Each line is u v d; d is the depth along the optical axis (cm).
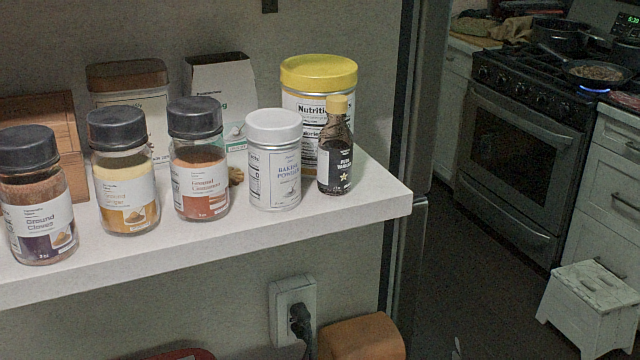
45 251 55.2
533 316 263.0
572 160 252.5
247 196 68.4
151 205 60.3
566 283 239.5
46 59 70.7
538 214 277.1
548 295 250.7
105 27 71.8
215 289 95.8
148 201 59.7
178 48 76.6
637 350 245.8
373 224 104.0
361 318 106.6
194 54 77.8
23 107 65.3
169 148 73.5
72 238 57.1
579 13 307.6
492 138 320.7
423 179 113.4
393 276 123.1
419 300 271.0
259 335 104.2
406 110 105.8
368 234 104.5
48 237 54.8
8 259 57.0
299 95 68.2
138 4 72.3
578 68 255.3
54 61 71.1
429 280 284.1
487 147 323.3
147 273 59.7
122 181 57.1
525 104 275.6
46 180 53.5
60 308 85.8
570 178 255.8
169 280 91.4
